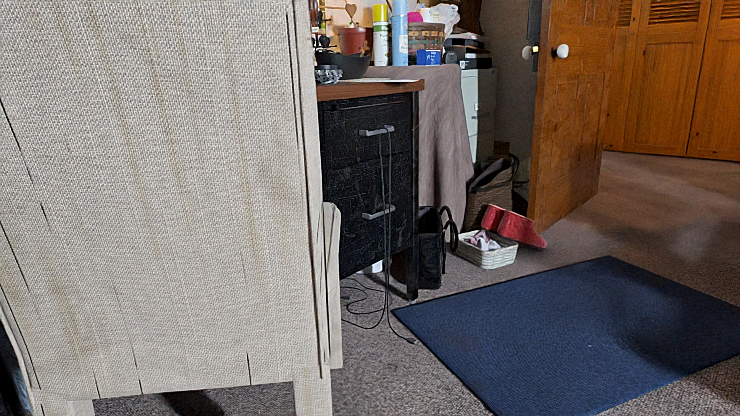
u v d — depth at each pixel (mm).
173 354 664
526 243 1916
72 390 664
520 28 2840
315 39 1534
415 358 1299
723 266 1798
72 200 548
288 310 655
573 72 2128
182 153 535
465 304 1565
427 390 1171
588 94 2341
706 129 3553
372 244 1370
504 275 1783
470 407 1109
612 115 3951
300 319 664
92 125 512
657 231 2177
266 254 610
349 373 1245
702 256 1893
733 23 3303
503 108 3032
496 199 2075
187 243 589
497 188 2073
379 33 1849
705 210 2447
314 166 575
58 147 518
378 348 1351
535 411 1078
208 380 682
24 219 555
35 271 590
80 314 624
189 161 540
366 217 1301
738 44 3315
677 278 1714
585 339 1353
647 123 3797
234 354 673
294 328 669
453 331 1413
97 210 556
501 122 3064
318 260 637
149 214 564
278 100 516
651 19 3624
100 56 479
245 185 562
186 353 665
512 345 1336
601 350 1300
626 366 1227
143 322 638
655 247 1997
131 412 1129
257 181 562
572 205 2448
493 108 2470
